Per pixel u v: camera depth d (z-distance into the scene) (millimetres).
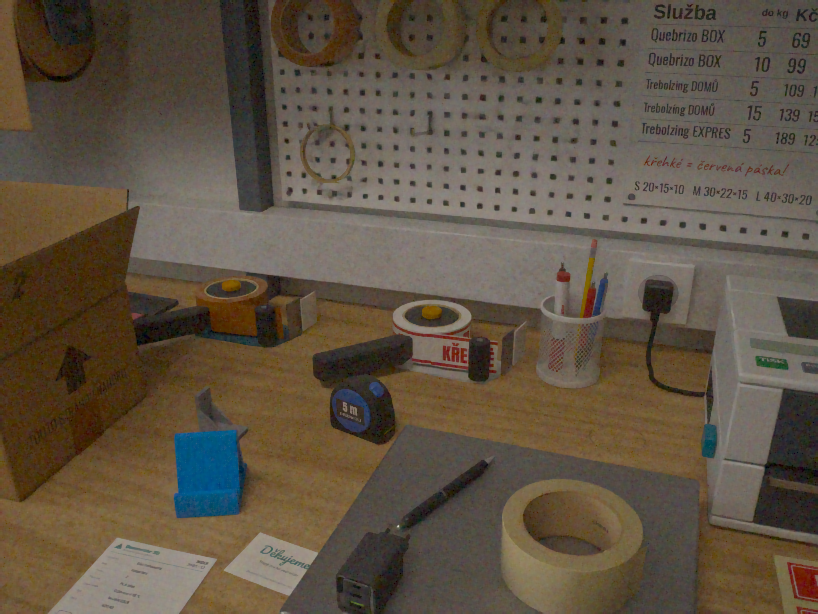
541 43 926
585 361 950
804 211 896
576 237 1011
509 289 1035
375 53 1020
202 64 1114
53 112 1241
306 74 1045
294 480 759
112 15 1131
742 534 677
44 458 749
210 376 962
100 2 1129
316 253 1115
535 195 1024
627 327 1055
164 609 597
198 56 1110
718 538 673
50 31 941
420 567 588
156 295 1217
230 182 1179
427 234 1043
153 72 1147
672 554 599
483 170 1035
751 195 909
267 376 962
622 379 950
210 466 716
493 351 936
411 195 1065
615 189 967
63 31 958
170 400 906
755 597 606
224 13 1025
